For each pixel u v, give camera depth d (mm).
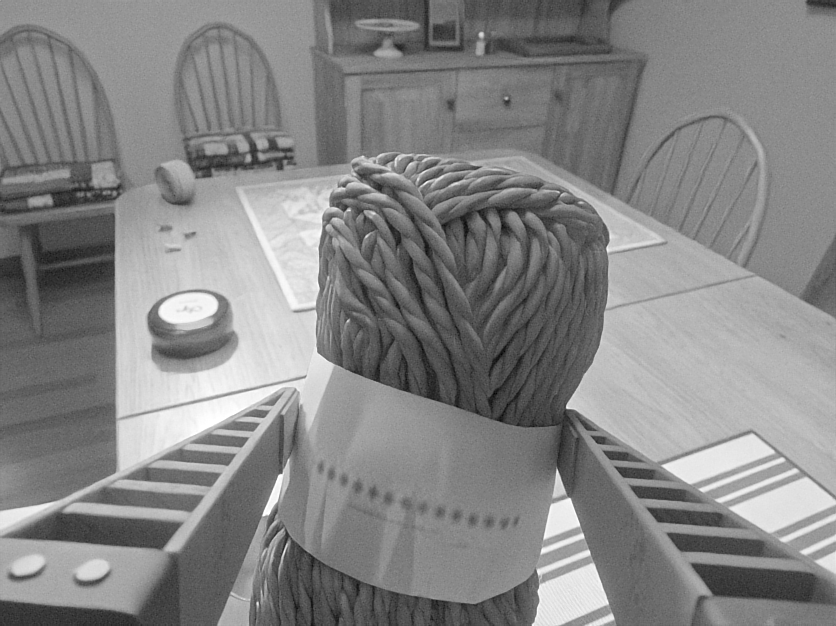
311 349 799
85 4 2065
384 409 145
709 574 96
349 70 2066
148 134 2353
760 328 880
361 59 2184
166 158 2424
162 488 107
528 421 149
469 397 141
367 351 146
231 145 2059
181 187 1165
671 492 123
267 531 172
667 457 653
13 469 1567
